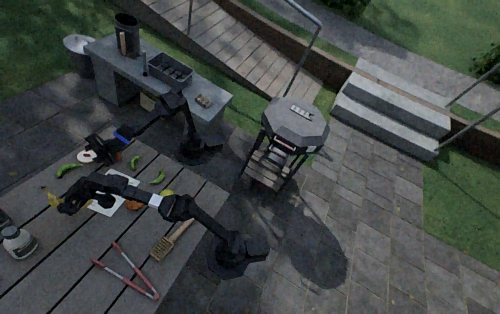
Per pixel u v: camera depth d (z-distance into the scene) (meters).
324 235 2.370
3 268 1.010
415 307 2.243
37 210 1.136
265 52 3.734
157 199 0.987
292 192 2.548
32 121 2.199
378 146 3.375
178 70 2.329
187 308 1.746
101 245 1.119
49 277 1.023
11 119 2.163
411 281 2.369
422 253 2.581
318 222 2.432
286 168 2.488
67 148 2.146
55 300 0.992
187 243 1.215
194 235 1.245
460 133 3.118
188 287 1.812
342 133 3.332
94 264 1.088
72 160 1.295
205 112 2.163
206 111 2.173
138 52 2.333
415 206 2.927
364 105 3.553
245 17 3.821
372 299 2.166
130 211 1.227
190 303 1.765
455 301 2.390
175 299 1.754
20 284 0.995
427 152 3.359
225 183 2.377
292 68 3.791
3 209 1.111
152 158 1.423
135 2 3.282
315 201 2.566
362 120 3.401
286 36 3.744
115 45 2.292
